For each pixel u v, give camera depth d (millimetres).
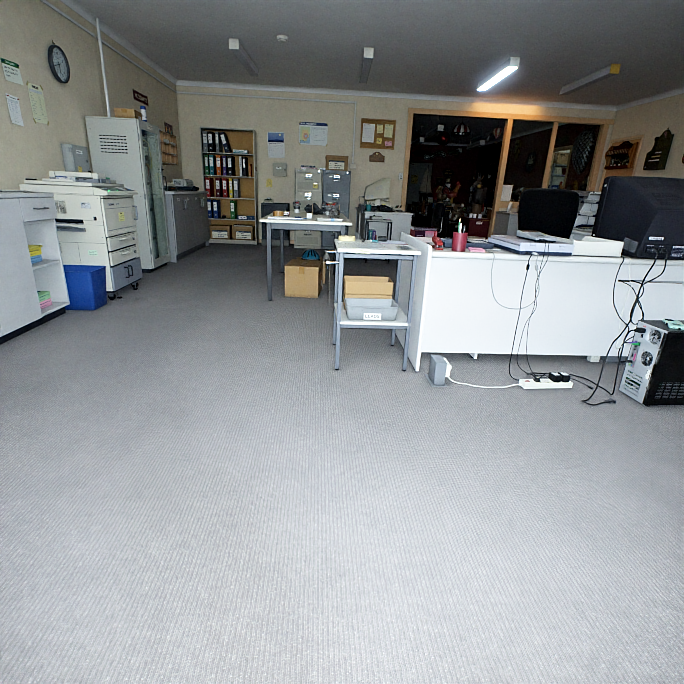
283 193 7897
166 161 6249
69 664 933
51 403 2010
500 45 4856
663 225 2219
